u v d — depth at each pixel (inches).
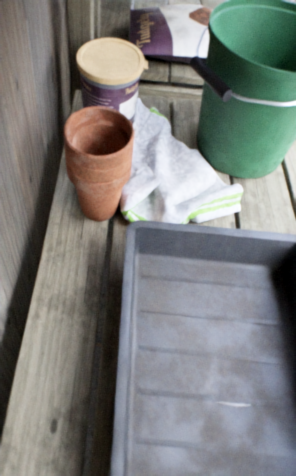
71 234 22.68
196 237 20.56
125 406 15.19
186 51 36.11
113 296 20.49
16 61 19.37
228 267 21.72
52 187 31.50
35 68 23.29
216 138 24.60
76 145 20.90
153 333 19.25
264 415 17.33
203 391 17.80
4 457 16.02
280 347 19.20
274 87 20.02
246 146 23.62
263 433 16.89
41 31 24.01
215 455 16.32
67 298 20.29
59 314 19.75
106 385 17.88
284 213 24.44
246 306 20.39
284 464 16.22
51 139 29.75
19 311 23.75
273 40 25.36
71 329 19.33
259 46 25.90
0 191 18.39
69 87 36.64
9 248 20.55
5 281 20.29
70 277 21.02
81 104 29.70
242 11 24.27
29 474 15.72
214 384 18.01
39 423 16.84
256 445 16.61
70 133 20.45
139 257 21.73
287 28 24.53
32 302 20.06
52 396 17.49
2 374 21.13
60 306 20.01
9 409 17.09
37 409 17.15
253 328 19.70
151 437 16.60
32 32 21.92
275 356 18.92
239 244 20.71
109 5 44.44
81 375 18.08
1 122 17.82
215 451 16.41
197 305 20.27
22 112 21.19
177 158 25.61
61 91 32.58
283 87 19.91
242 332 19.55
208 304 20.34
